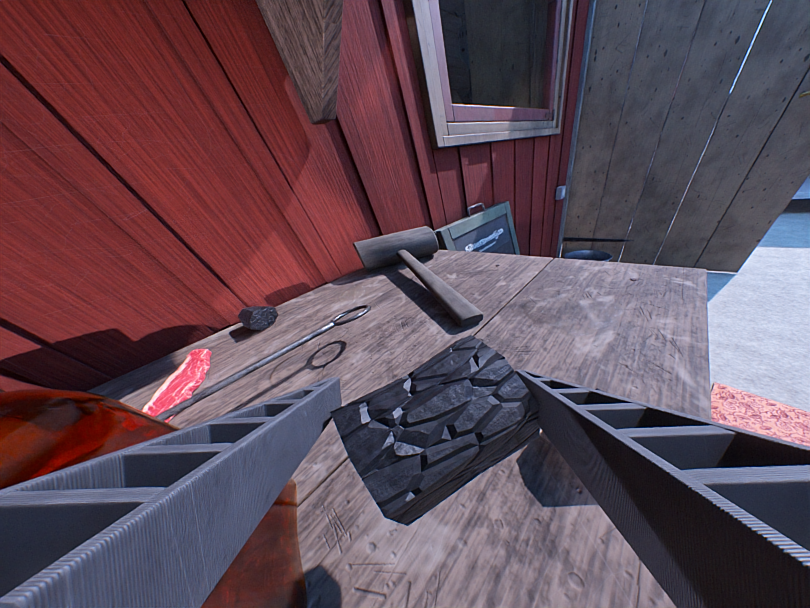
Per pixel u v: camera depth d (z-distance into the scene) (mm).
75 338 322
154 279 359
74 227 297
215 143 364
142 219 329
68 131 271
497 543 134
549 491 150
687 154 1258
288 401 72
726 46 1007
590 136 1411
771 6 908
